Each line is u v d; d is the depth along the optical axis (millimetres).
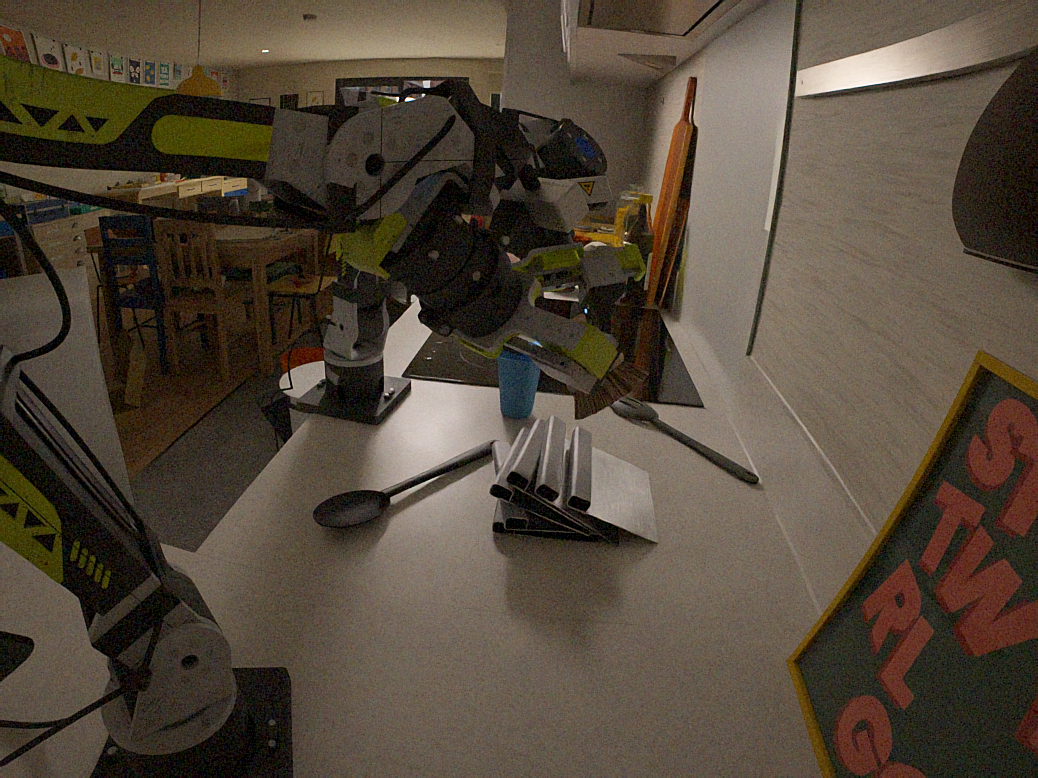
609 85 2341
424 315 369
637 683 437
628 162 2474
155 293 2815
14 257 3489
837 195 588
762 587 550
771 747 367
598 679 441
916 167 419
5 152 147
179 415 2552
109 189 4772
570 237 549
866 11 485
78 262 3952
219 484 2084
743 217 934
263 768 313
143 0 3000
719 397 997
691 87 1362
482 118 305
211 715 283
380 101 630
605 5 976
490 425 850
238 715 306
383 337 855
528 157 350
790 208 737
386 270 320
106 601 222
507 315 375
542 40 2285
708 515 670
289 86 6962
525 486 618
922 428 403
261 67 6859
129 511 282
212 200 3596
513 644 474
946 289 380
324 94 6990
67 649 379
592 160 517
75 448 1598
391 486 659
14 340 1363
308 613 481
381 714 391
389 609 500
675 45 1298
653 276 1504
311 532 589
